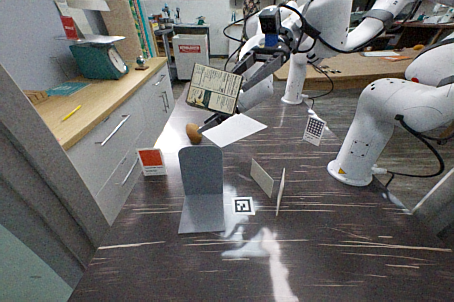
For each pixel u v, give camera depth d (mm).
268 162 748
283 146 837
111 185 956
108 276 441
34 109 439
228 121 1028
